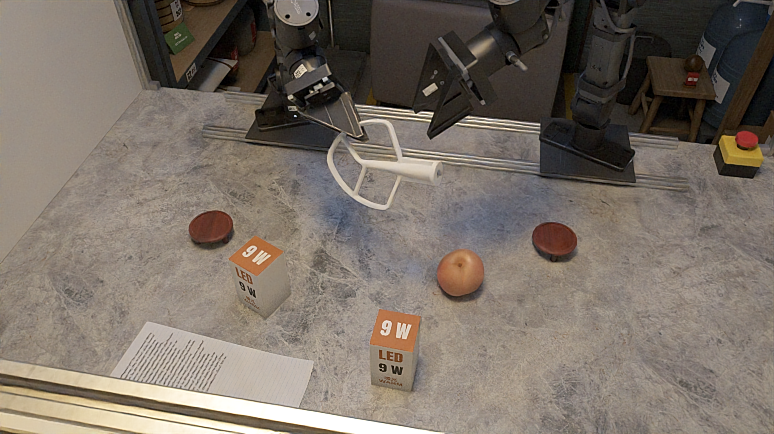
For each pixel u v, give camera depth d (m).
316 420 0.215
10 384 0.230
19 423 0.214
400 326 0.879
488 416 0.900
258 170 1.285
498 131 1.381
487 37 0.807
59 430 0.212
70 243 1.139
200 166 1.294
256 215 1.192
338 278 1.082
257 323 1.015
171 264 1.104
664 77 2.601
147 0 1.853
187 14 2.439
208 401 0.220
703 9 2.850
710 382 0.940
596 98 1.156
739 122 2.480
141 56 1.440
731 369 0.956
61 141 1.226
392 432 0.212
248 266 0.957
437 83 0.881
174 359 0.966
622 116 2.911
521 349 0.981
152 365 0.958
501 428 0.888
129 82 1.435
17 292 1.059
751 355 0.974
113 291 1.061
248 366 0.957
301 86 0.871
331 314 1.028
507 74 2.223
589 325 1.013
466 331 1.005
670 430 0.886
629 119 2.894
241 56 3.054
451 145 1.345
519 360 0.967
